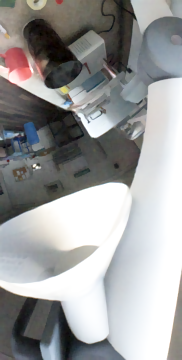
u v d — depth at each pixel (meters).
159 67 0.084
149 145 0.061
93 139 3.237
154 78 0.098
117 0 0.510
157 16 0.115
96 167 2.874
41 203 2.453
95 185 2.399
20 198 2.770
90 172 2.828
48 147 3.711
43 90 0.697
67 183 2.813
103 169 2.723
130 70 0.729
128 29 0.585
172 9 0.294
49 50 0.293
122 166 2.508
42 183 3.078
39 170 3.505
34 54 0.322
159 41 0.093
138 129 0.864
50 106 3.240
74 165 3.218
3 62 0.466
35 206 2.398
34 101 2.705
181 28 0.085
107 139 3.389
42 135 4.109
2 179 3.524
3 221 1.514
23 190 3.021
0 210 2.104
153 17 0.119
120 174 2.344
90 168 2.932
